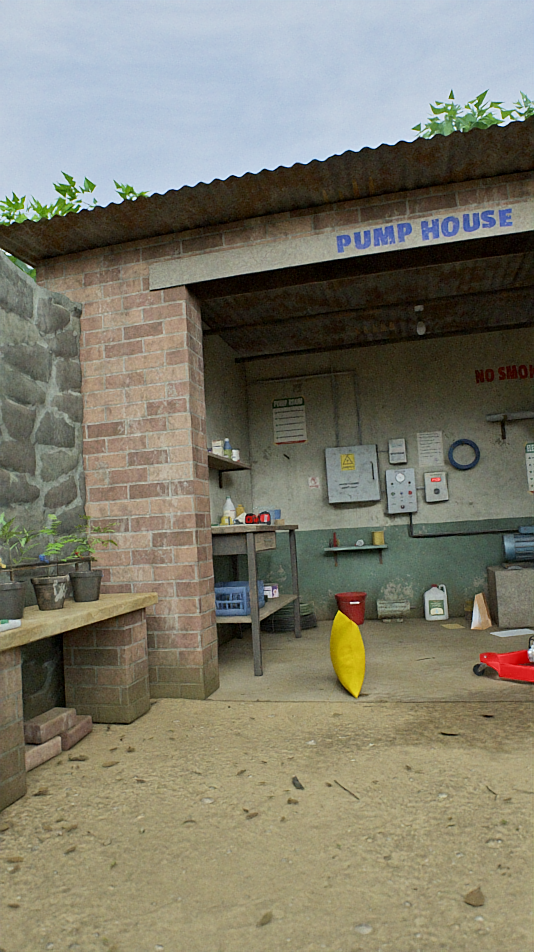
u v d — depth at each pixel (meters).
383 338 5.486
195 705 2.846
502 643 3.774
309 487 5.327
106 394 3.161
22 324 2.726
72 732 2.322
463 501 5.004
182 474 3.024
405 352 5.207
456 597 4.963
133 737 2.419
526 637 3.903
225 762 2.098
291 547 4.519
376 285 4.139
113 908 1.264
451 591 4.976
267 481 5.427
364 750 2.134
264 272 3.004
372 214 2.881
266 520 3.897
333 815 1.652
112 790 1.898
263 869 1.398
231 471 4.894
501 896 1.221
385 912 1.204
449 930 1.131
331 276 3.098
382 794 1.766
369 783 1.849
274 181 2.723
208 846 1.521
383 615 4.887
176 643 2.970
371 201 2.886
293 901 1.264
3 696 1.825
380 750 2.125
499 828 1.508
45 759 2.159
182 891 1.320
